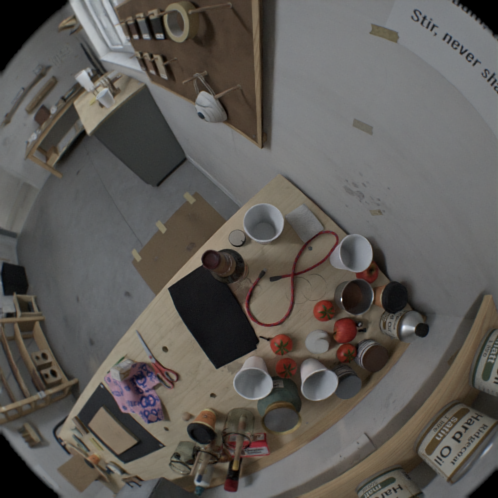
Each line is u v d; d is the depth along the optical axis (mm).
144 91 736
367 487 105
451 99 99
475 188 150
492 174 111
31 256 1444
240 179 978
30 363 761
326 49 165
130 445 401
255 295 521
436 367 300
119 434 408
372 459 138
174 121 951
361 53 139
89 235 1474
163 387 477
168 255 1440
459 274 272
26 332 1073
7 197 1362
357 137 278
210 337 498
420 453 108
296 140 413
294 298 519
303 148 420
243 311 510
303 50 188
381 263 536
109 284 1408
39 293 1374
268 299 519
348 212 489
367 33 104
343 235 543
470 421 75
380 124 220
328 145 351
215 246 539
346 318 473
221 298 514
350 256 523
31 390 613
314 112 300
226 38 213
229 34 200
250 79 296
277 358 496
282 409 347
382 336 500
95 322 1354
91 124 658
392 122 201
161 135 1125
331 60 178
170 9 130
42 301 1361
